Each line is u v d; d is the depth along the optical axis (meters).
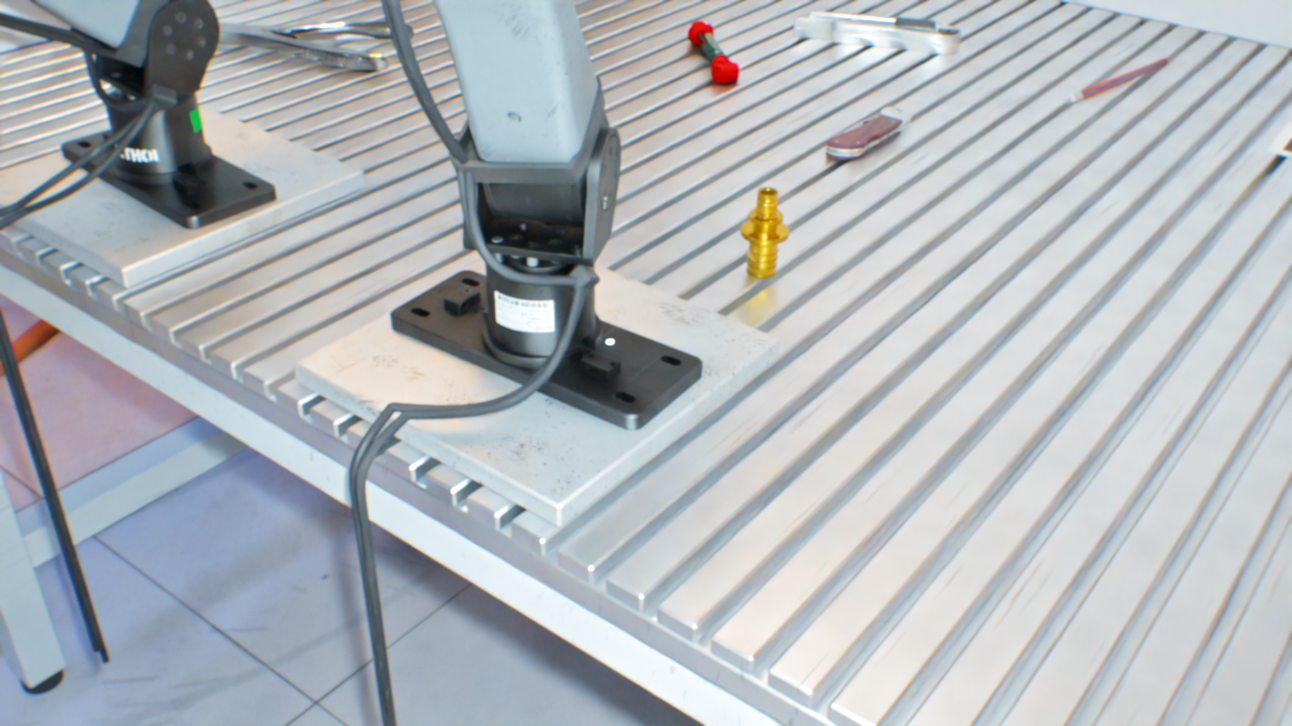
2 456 1.829
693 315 0.783
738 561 0.613
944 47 1.259
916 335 0.798
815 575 0.605
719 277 0.872
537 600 0.668
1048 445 0.700
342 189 0.945
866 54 1.259
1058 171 1.023
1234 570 0.616
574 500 0.631
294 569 1.640
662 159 1.024
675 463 0.678
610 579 0.601
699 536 0.628
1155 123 1.118
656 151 1.040
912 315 0.821
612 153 0.687
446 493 0.659
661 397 0.688
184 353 0.784
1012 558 0.625
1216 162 1.047
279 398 0.730
